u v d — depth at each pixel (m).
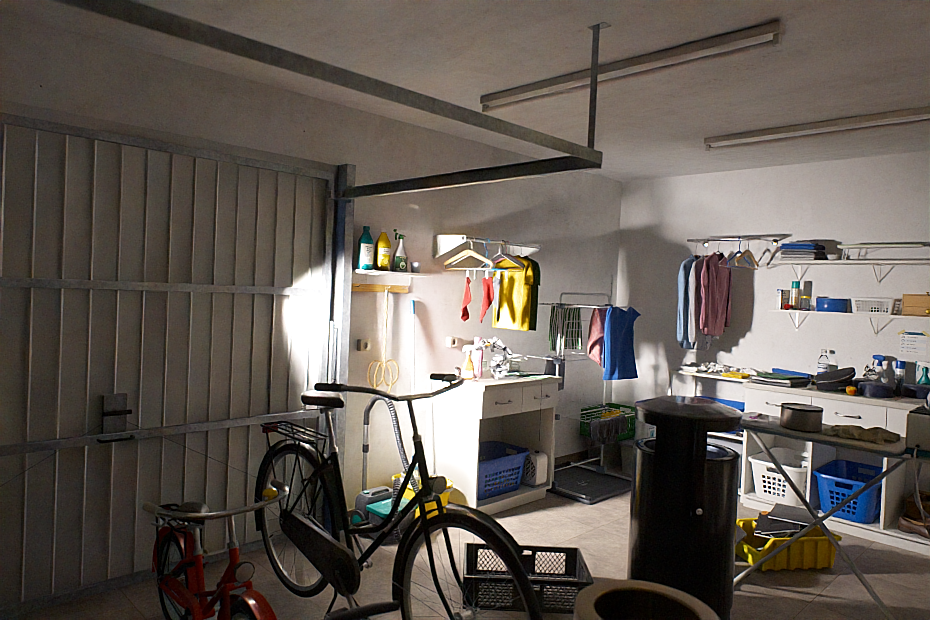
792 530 3.515
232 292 3.305
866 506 4.017
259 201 3.433
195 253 3.206
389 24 2.592
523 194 4.974
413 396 2.392
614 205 5.877
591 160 2.423
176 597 2.509
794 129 3.808
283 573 3.061
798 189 4.859
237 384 3.390
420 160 4.230
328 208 3.685
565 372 5.456
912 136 3.950
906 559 3.750
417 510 3.900
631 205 5.875
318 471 2.791
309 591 2.875
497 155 4.749
